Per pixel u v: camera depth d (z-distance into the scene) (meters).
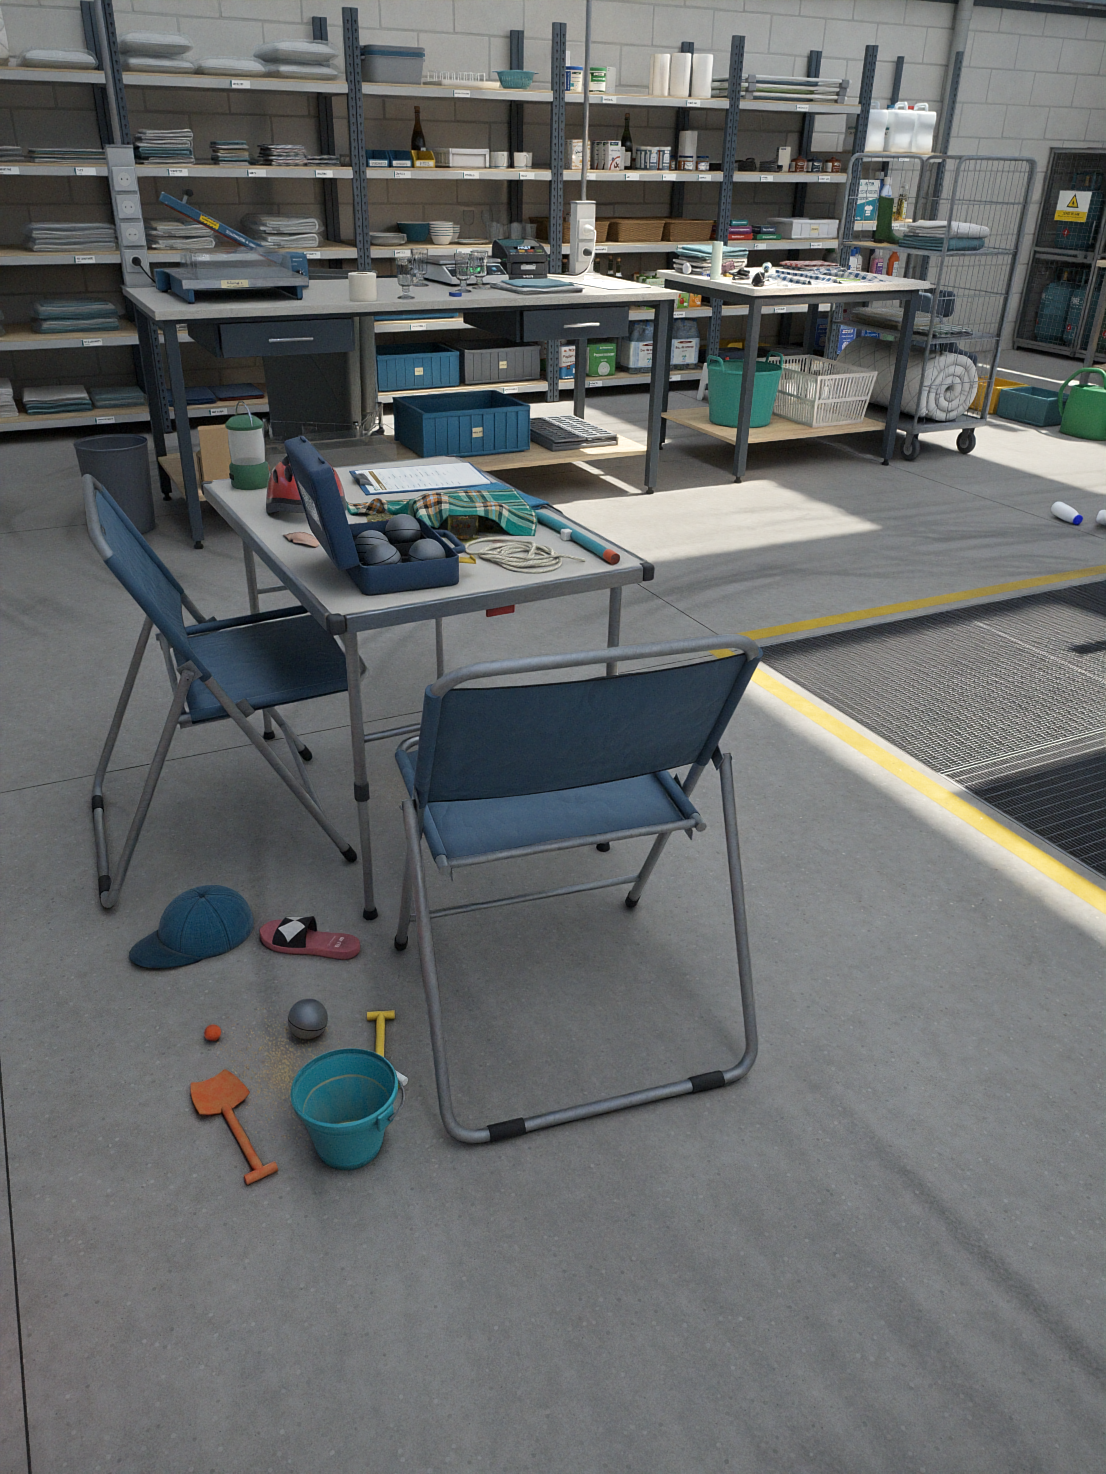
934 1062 1.986
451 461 2.931
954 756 3.011
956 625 3.847
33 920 2.299
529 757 1.709
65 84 5.754
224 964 2.187
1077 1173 1.774
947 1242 1.657
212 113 6.132
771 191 7.830
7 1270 1.587
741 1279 1.596
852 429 5.672
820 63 7.520
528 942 2.265
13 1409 1.414
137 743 2.983
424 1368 1.471
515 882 2.450
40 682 3.306
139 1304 1.544
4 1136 1.804
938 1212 1.704
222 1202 1.696
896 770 2.928
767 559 4.434
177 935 2.184
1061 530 4.856
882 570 4.342
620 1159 1.782
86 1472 1.348
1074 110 8.680
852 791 2.828
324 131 6.363
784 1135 1.832
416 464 2.896
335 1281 1.581
